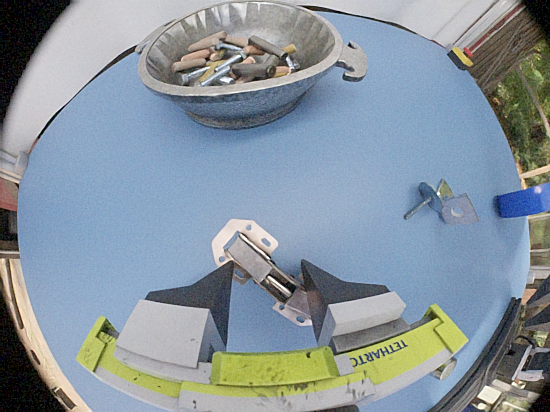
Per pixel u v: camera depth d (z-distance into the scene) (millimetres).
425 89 216
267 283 121
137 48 78
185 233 127
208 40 108
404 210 165
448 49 323
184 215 129
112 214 113
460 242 179
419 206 156
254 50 137
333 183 155
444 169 190
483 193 210
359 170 162
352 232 151
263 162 147
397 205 164
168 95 77
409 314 151
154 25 122
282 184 147
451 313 163
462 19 178
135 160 125
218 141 142
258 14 123
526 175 1465
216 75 124
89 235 103
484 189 213
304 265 120
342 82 178
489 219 206
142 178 125
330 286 89
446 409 107
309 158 154
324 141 160
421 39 285
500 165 257
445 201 153
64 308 70
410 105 196
